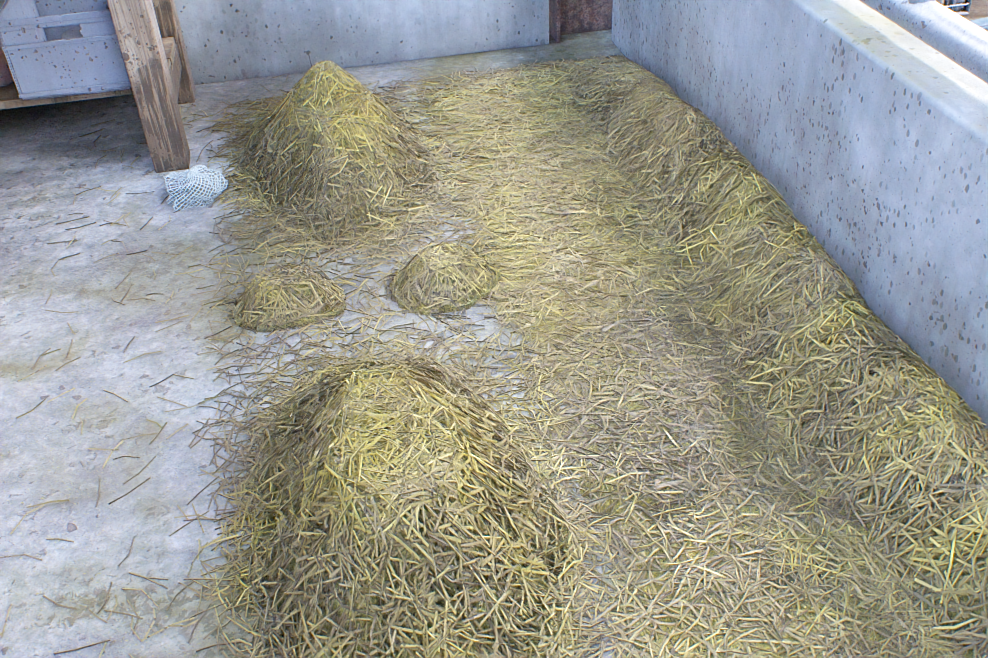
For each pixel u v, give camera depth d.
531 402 1.713
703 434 1.633
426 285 1.935
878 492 1.457
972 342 1.496
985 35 1.459
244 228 2.223
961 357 1.529
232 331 1.921
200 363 1.844
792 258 1.817
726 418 1.664
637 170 2.336
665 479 1.561
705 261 2.004
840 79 1.753
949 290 1.533
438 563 1.311
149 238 2.212
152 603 1.408
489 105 2.691
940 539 1.360
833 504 1.500
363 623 1.288
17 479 1.617
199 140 2.601
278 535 1.407
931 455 1.419
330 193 2.213
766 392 1.697
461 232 2.183
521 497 1.459
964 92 1.511
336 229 2.171
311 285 1.922
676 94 2.519
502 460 1.535
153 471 1.621
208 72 2.880
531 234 2.161
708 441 1.626
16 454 1.665
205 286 2.050
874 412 1.521
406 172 2.317
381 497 1.312
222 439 1.676
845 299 1.719
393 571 1.292
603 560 1.440
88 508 1.560
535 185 2.329
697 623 1.341
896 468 1.446
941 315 1.564
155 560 1.471
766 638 1.321
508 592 1.327
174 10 2.662
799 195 1.976
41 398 1.780
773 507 1.499
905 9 1.603
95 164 2.512
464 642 1.270
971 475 1.367
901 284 1.663
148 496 1.576
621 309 1.925
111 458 1.649
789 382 1.668
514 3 2.949
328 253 2.128
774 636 1.320
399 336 1.882
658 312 1.916
